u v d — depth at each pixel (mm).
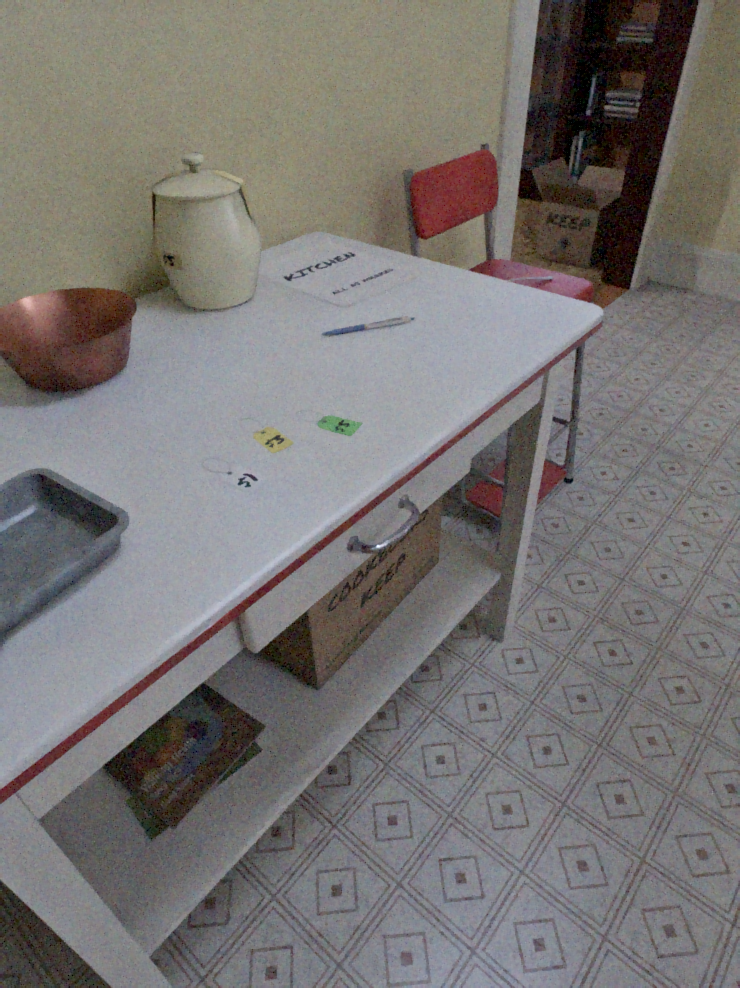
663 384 2363
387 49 1309
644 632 1505
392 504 786
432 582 1348
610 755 1276
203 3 991
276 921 1069
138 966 791
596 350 2577
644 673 1419
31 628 539
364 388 829
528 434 1128
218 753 1057
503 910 1073
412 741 1309
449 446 765
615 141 3901
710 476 1944
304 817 1197
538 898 1086
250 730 1087
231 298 1013
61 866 602
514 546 1297
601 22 3598
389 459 710
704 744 1289
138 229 1058
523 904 1079
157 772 1035
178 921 887
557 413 2230
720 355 2522
